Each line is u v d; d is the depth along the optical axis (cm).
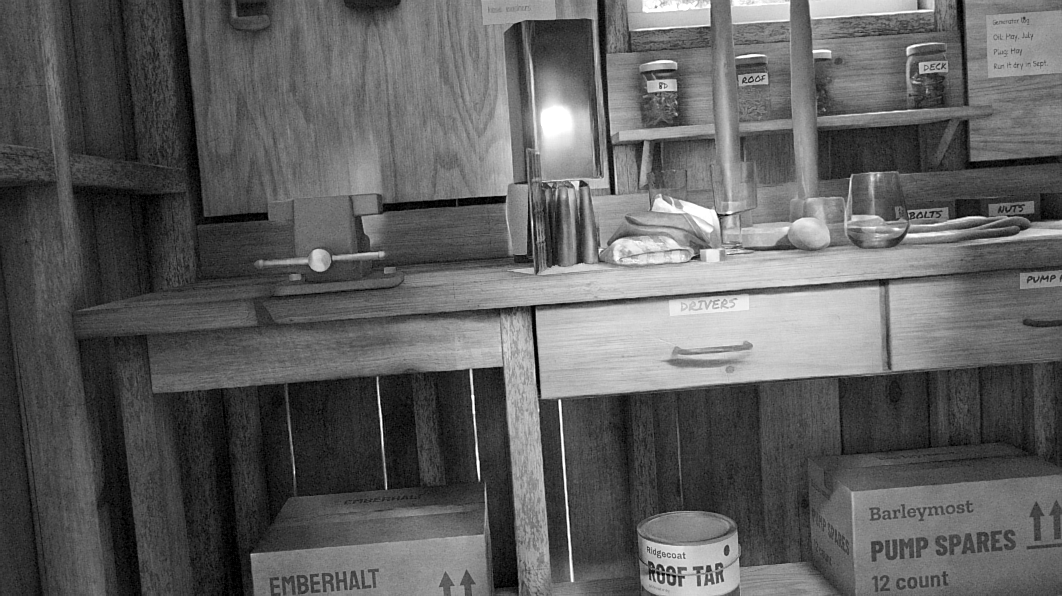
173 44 187.9
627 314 135.2
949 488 173.4
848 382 207.5
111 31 180.8
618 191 193.1
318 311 131.1
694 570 160.6
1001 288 136.9
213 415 195.6
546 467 206.5
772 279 133.1
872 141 203.3
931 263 133.8
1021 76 193.1
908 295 136.5
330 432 204.1
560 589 195.3
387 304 131.4
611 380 135.9
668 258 139.1
